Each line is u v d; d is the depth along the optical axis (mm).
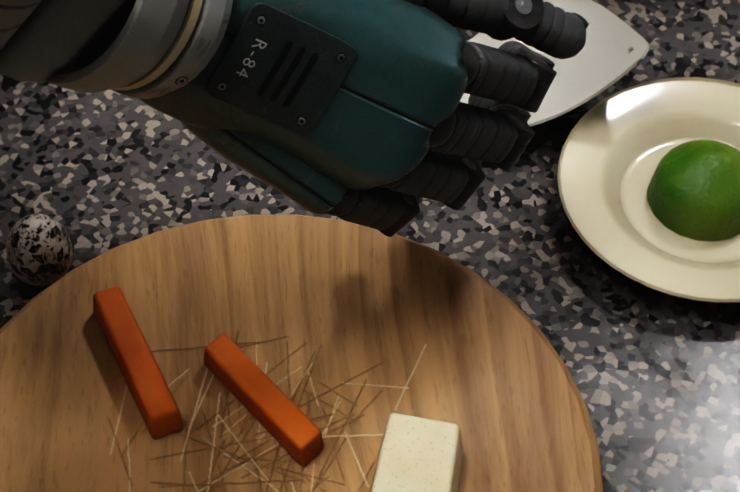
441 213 761
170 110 574
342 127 583
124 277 695
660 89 790
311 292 691
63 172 773
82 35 526
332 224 713
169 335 677
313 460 643
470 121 609
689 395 704
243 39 555
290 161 593
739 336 723
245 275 696
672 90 790
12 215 758
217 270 697
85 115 795
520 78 618
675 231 749
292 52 564
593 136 773
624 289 737
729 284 723
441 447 625
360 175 596
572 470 642
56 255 716
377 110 584
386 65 577
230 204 763
